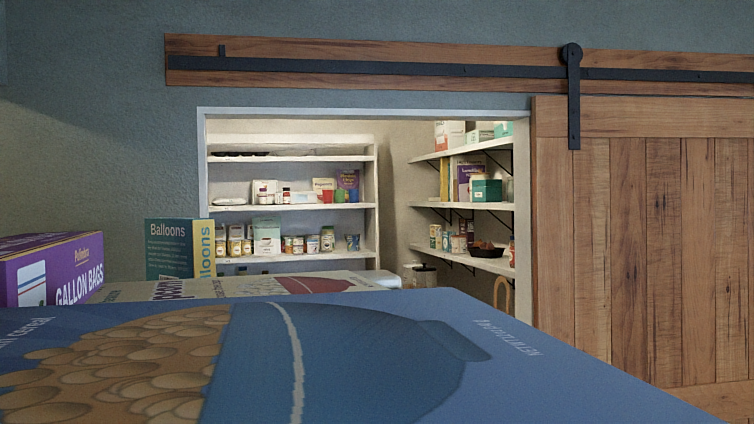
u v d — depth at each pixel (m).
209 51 1.755
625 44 2.064
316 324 0.207
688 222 2.087
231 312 0.231
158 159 1.747
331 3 1.844
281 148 4.215
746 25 2.167
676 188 2.074
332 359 0.162
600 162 2.009
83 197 1.706
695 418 0.115
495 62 1.946
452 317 0.214
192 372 0.152
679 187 2.076
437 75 1.877
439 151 3.933
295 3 1.821
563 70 1.968
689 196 2.086
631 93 2.055
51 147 1.685
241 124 4.152
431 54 1.900
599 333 2.023
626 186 2.032
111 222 1.723
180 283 0.409
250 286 0.389
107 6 1.708
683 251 2.086
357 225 4.344
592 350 2.019
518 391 0.133
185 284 0.404
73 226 1.702
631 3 2.065
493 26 1.959
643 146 2.043
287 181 4.229
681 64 2.095
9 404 0.131
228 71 1.768
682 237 2.084
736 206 2.128
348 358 0.163
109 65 1.713
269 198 4.083
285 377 0.147
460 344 0.175
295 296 0.265
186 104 1.760
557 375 0.144
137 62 1.728
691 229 2.091
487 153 3.680
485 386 0.137
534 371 0.148
